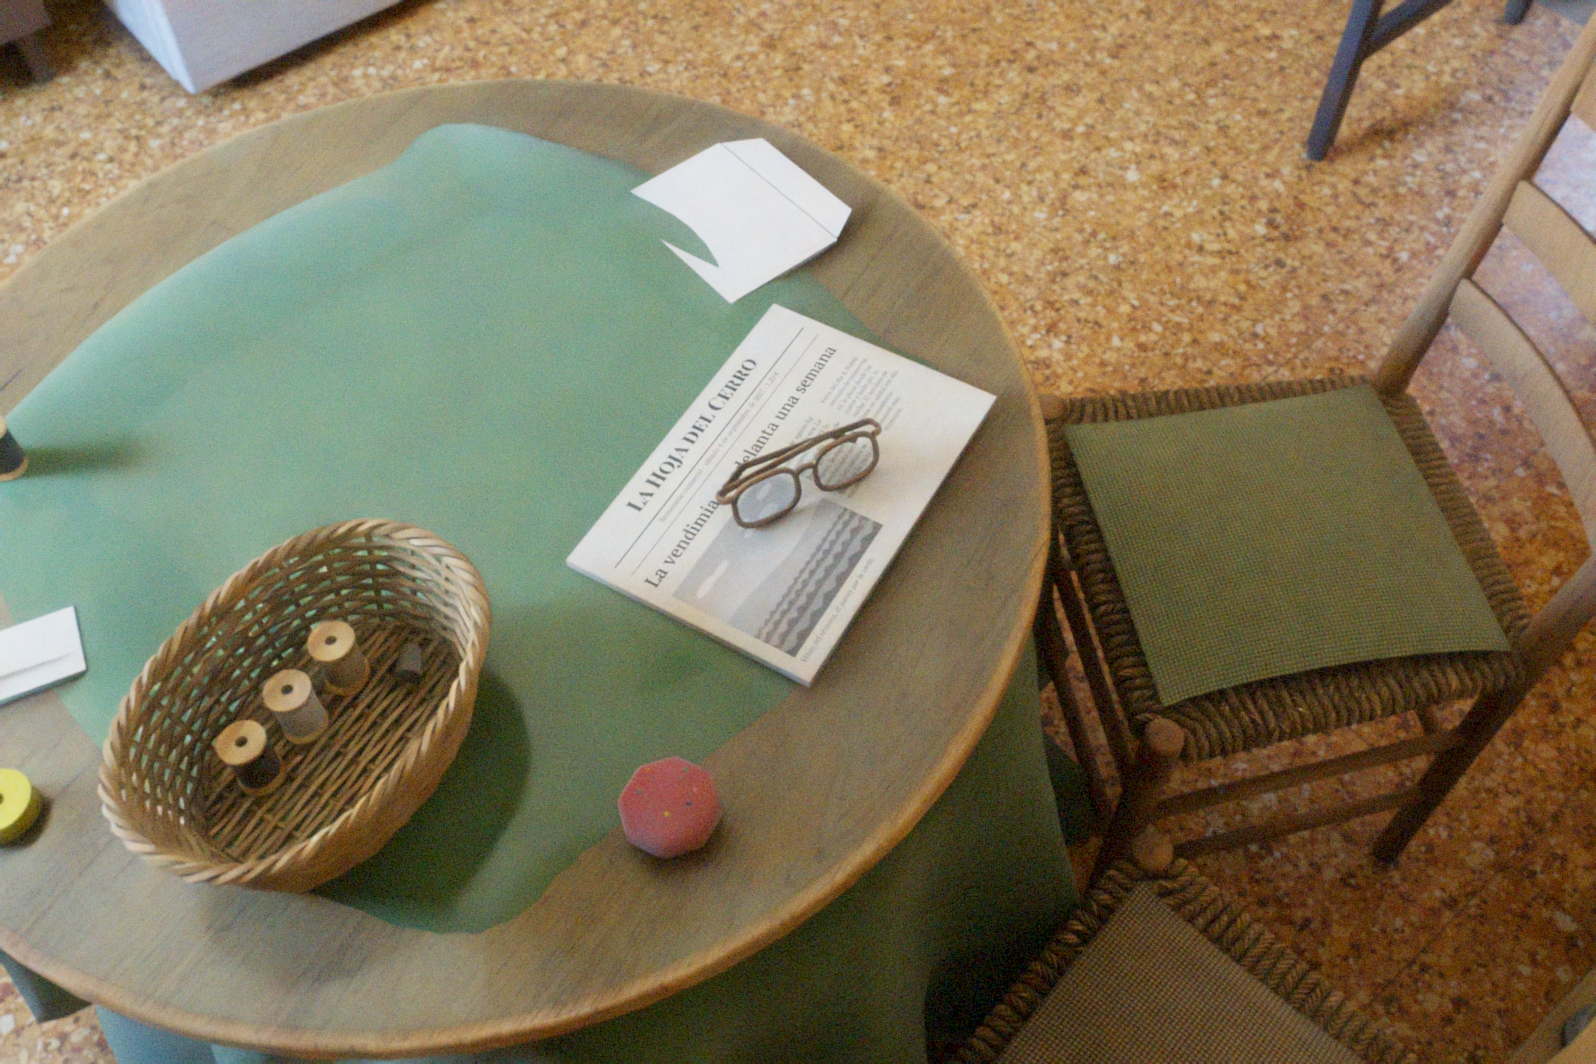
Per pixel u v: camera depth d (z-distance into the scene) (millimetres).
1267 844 1729
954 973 1352
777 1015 1021
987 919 1232
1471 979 1634
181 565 1066
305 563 981
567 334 1202
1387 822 1744
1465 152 2440
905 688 1010
